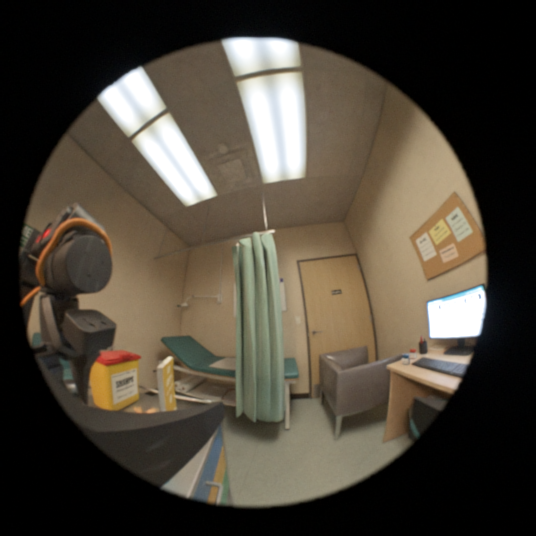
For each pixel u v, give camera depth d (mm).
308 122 807
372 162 979
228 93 578
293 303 1923
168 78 335
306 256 2126
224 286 2295
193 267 2619
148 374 1315
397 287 1047
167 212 1854
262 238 1305
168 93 461
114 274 1182
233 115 776
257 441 705
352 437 508
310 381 1452
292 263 2144
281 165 1303
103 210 1002
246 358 1061
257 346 1048
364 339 1451
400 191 762
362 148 926
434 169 326
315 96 559
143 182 1265
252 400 831
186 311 2307
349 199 1690
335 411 680
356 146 924
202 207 1873
